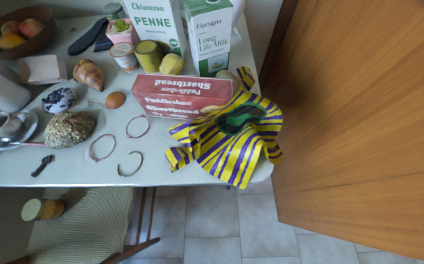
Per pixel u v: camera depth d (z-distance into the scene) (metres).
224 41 0.374
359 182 0.394
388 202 0.323
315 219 0.580
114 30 0.472
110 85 0.480
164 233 0.940
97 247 0.547
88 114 0.421
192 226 0.952
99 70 0.471
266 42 0.834
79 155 0.382
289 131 0.773
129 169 0.363
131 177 0.355
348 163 0.428
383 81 0.328
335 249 0.874
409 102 0.282
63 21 0.655
